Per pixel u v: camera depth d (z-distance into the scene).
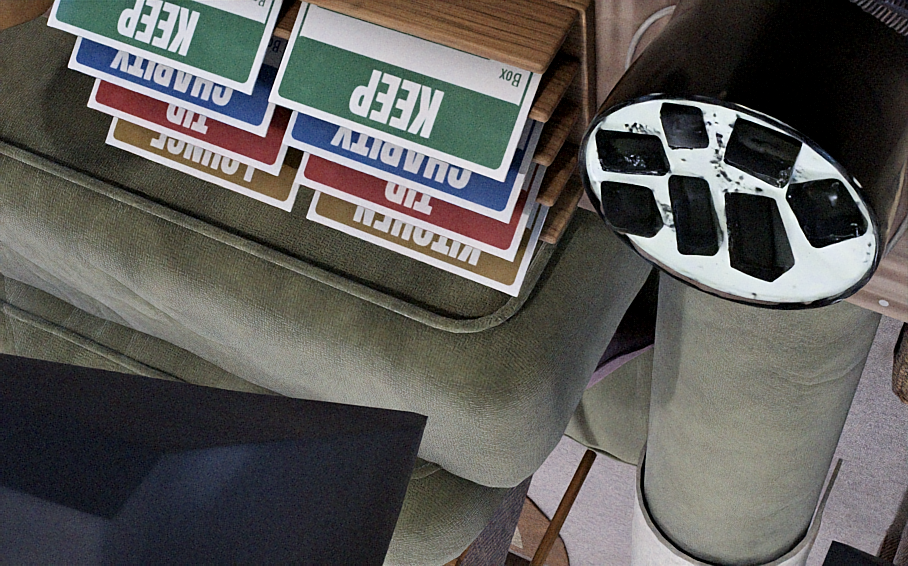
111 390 0.069
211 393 0.084
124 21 0.528
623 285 0.741
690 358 0.886
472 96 0.476
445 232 0.521
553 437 0.722
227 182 0.579
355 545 0.101
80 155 0.729
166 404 0.071
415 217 0.526
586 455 1.492
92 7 0.534
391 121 0.486
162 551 0.057
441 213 0.522
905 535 1.964
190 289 0.709
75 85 0.756
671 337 0.897
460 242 0.519
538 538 3.101
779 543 1.101
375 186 0.532
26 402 0.056
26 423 0.053
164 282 0.716
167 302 0.732
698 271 0.411
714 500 1.027
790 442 0.932
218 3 0.514
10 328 0.815
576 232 0.681
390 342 0.661
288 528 0.078
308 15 0.500
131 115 0.574
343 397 0.715
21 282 0.824
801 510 1.060
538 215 0.531
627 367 1.308
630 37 0.472
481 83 0.475
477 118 0.475
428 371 0.656
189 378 0.774
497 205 0.492
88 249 0.729
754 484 0.988
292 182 0.569
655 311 1.209
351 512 0.095
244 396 0.089
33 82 0.760
